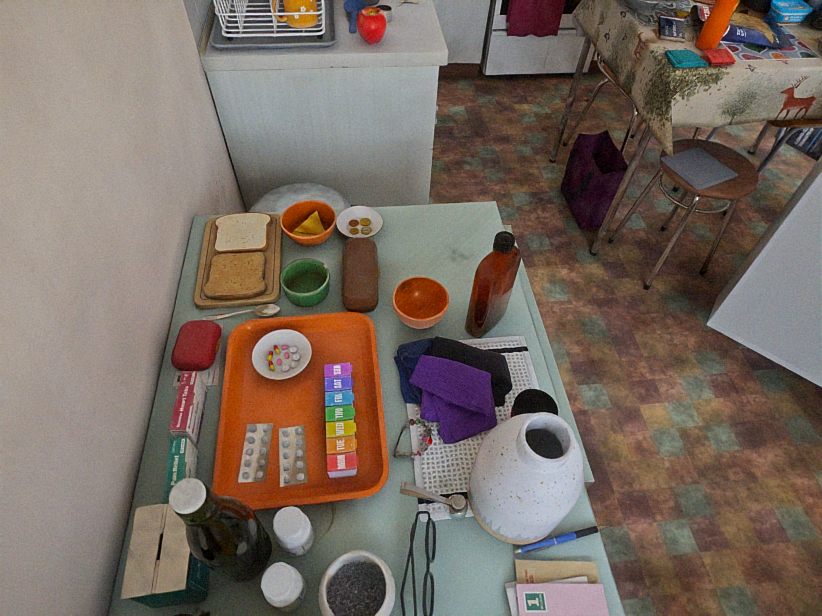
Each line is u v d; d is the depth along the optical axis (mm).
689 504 1488
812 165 2513
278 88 1302
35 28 581
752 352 1822
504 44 2721
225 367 843
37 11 587
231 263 977
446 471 768
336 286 985
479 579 683
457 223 1103
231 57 1228
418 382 836
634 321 1890
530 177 2386
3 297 500
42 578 529
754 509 1485
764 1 1687
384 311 952
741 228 2218
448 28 2648
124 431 725
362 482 751
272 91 1306
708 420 1654
